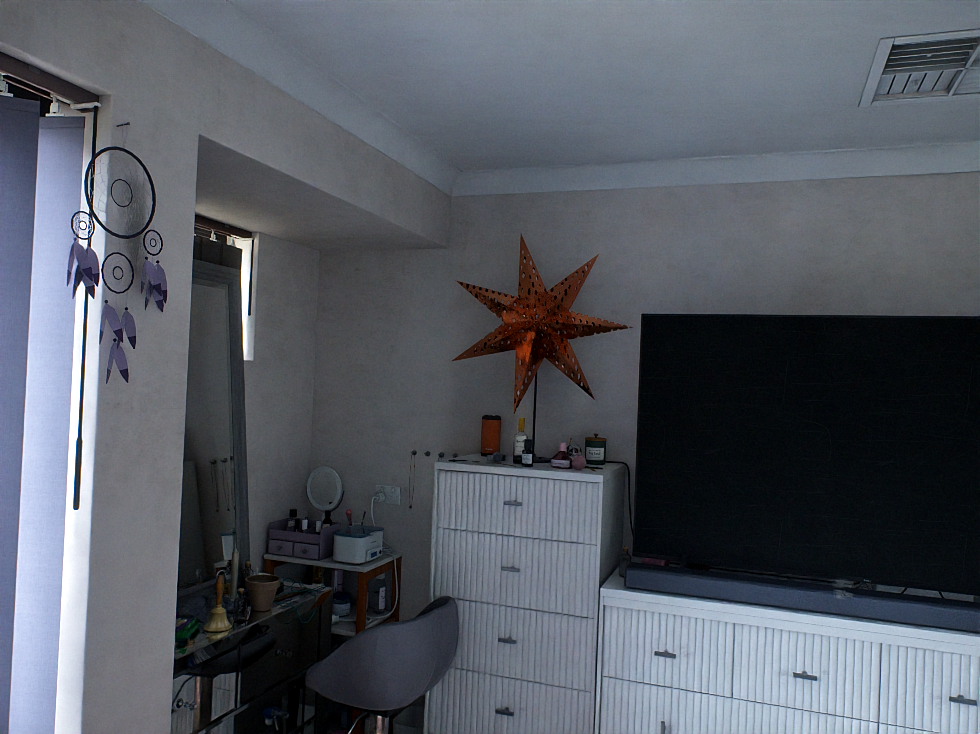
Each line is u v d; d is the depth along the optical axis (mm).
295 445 3300
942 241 2604
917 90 2164
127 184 1605
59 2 1439
